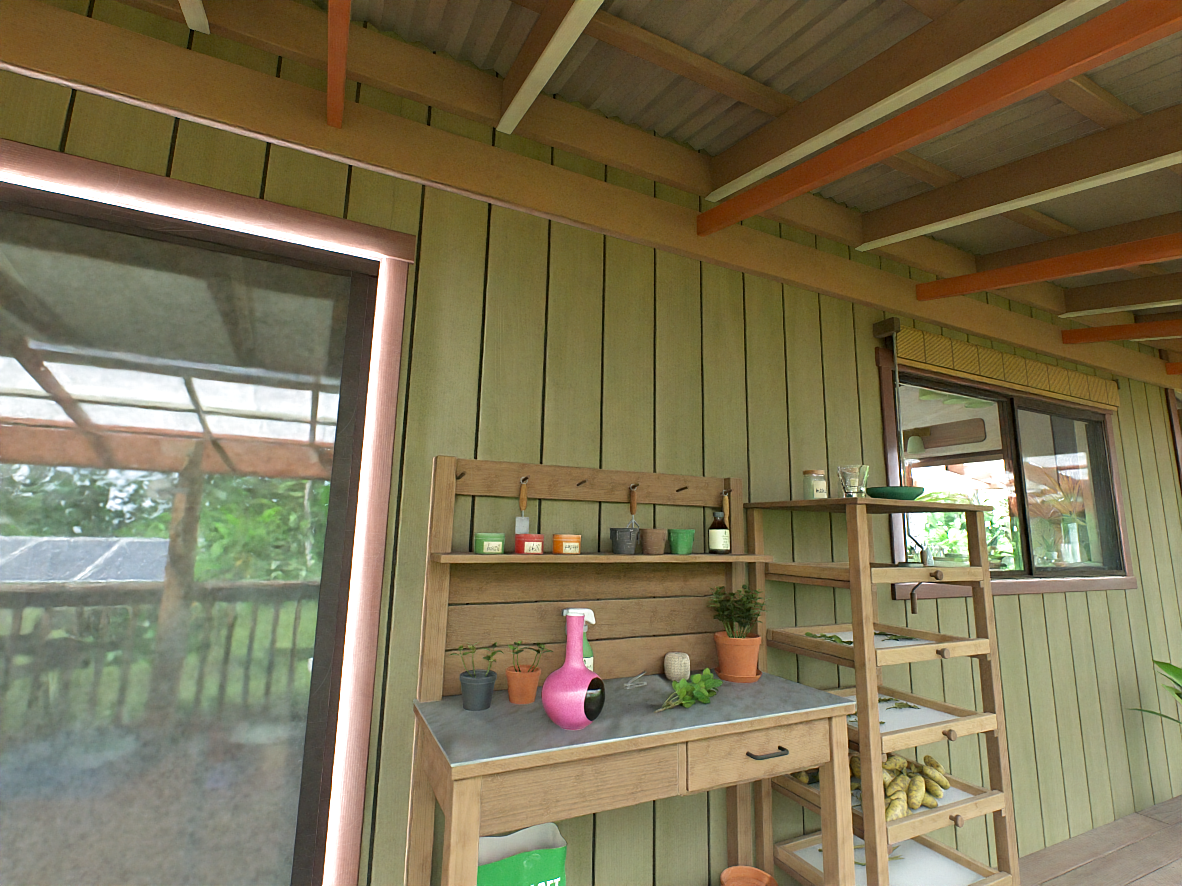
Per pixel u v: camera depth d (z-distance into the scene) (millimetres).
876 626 2109
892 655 1585
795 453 2170
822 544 2162
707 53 1640
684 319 2030
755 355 2154
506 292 1741
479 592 1549
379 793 1395
